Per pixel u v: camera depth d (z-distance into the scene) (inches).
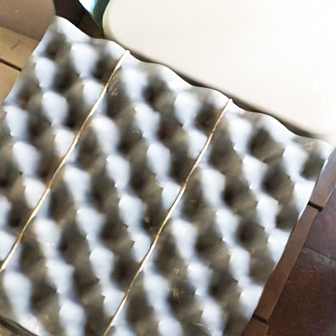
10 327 37.78
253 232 34.97
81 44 36.75
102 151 35.52
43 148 35.52
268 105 37.54
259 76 37.89
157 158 35.08
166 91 36.29
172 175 35.88
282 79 37.84
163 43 38.35
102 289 33.52
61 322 33.45
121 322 33.92
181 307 34.35
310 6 38.73
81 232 34.60
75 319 33.70
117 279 34.77
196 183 34.67
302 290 78.24
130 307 34.31
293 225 34.81
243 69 37.99
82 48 36.26
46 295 34.49
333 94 37.63
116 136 35.99
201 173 34.46
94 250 33.80
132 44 38.36
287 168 35.12
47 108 35.59
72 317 33.51
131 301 34.12
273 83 37.80
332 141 38.67
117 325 33.65
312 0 38.80
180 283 33.97
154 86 36.58
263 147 36.00
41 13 41.07
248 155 35.33
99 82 36.39
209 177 34.54
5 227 35.03
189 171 35.45
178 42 38.36
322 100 37.57
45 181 35.37
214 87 37.85
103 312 33.72
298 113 37.43
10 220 35.47
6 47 44.37
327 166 42.51
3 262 34.41
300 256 79.04
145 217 35.40
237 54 38.17
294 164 35.28
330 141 38.50
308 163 35.74
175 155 35.58
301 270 78.71
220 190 35.39
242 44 38.29
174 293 34.47
